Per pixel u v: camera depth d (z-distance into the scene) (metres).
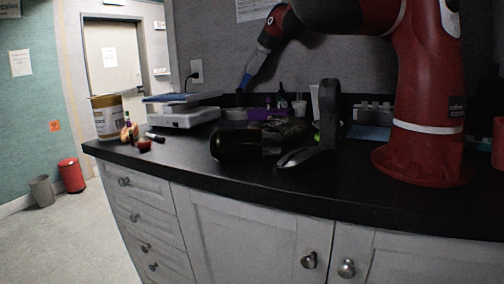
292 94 0.929
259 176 0.420
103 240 1.497
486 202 0.246
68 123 2.312
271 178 0.409
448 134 0.314
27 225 1.592
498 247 0.239
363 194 0.326
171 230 0.670
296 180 0.388
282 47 0.903
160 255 0.773
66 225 1.648
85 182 2.500
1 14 1.469
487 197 0.256
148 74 3.257
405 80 0.351
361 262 0.373
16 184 1.804
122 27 2.902
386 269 0.355
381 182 0.353
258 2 0.888
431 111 0.316
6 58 1.613
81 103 2.432
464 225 0.235
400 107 0.368
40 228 1.572
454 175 0.308
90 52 2.559
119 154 0.606
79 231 1.582
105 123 0.739
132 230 0.829
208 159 0.521
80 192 2.247
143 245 0.765
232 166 0.474
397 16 0.332
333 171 0.413
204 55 1.102
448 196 0.282
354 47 0.768
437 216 0.253
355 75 0.797
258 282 0.535
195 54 1.128
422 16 0.303
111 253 1.369
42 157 2.061
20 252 1.253
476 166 0.350
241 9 0.934
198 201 0.545
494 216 0.215
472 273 0.272
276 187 0.376
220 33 1.022
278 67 0.938
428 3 0.287
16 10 1.591
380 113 0.678
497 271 0.248
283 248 0.462
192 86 1.197
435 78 0.306
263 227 0.474
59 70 2.142
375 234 0.347
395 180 0.352
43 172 2.073
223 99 1.105
